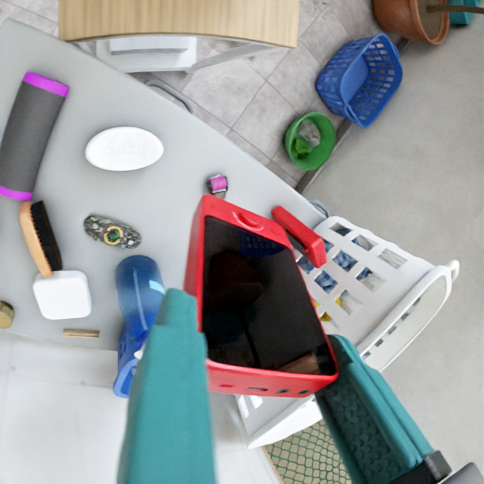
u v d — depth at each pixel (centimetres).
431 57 103.7
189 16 27.9
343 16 102.6
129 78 23.8
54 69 19.1
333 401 9.1
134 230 34.8
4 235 26.2
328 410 9.0
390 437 5.9
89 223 31.4
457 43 88.4
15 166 21.1
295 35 35.3
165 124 28.9
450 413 64.0
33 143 21.1
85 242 33.0
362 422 7.4
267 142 136.9
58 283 32.0
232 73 106.1
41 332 37.4
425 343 82.5
